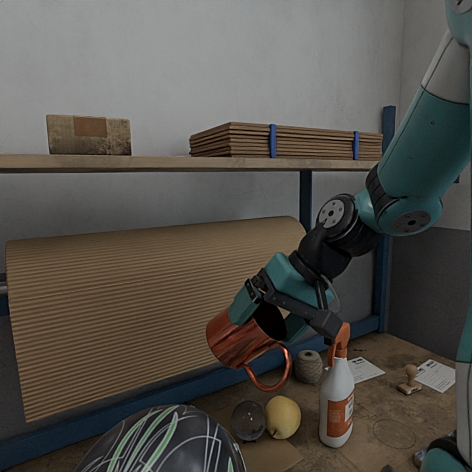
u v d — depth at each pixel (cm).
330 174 107.1
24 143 63.7
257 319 54.9
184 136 80.3
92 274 51.4
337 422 70.3
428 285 118.5
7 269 46.4
